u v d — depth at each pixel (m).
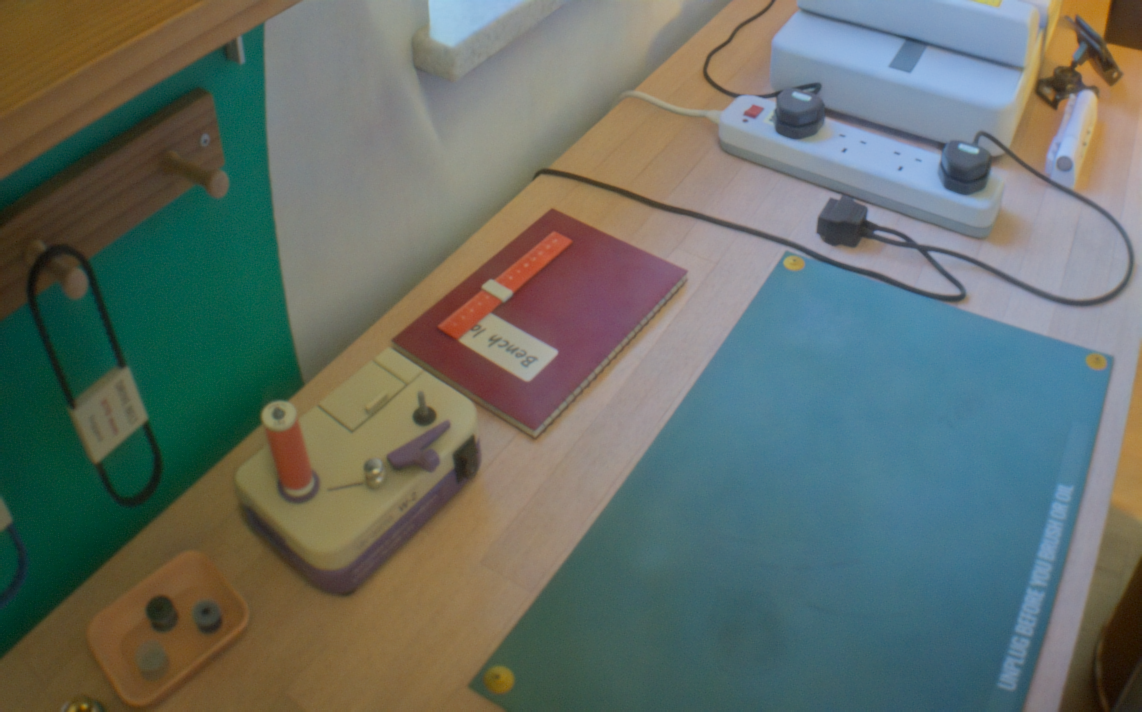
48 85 0.293
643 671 0.532
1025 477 0.662
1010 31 1.037
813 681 0.527
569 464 0.678
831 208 0.916
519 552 0.609
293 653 0.518
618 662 0.537
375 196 0.800
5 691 0.464
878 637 0.553
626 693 0.518
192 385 0.640
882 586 0.587
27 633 0.514
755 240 0.909
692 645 0.550
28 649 0.485
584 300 0.818
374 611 0.555
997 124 0.997
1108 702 1.168
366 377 0.671
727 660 0.541
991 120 0.998
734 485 0.664
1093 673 1.233
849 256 0.891
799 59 1.084
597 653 0.542
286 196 0.706
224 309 0.662
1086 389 0.735
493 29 0.831
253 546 0.584
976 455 0.683
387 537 0.579
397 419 0.639
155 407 0.608
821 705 0.512
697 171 1.002
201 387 0.648
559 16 1.006
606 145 1.037
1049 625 0.553
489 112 0.928
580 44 1.054
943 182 0.920
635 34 1.161
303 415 0.633
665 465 0.678
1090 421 0.705
